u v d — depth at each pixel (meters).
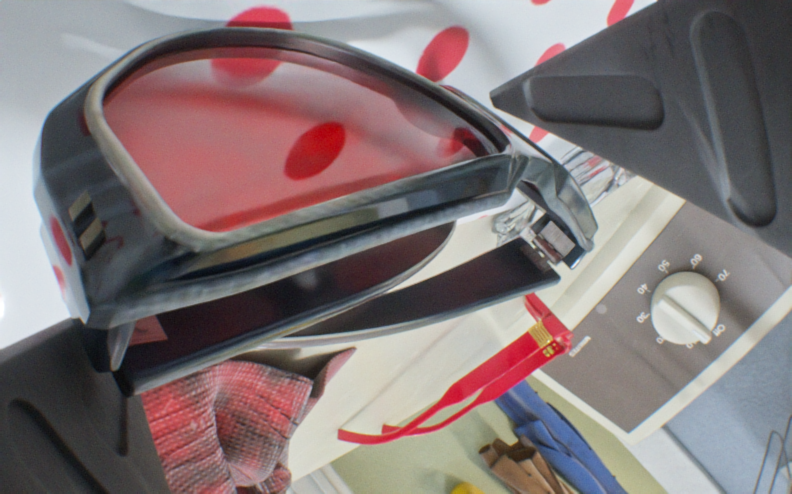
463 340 0.369
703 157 0.058
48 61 0.066
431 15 0.114
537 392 2.289
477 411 2.267
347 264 0.091
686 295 0.442
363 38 0.106
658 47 0.056
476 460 2.065
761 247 0.418
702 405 0.672
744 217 0.057
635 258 0.478
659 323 0.461
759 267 0.424
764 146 0.050
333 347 0.219
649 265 0.472
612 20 0.172
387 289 0.096
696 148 0.058
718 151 0.056
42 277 0.091
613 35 0.061
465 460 2.045
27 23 0.059
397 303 0.125
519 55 0.150
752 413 0.622
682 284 0.443
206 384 0.151
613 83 0.066
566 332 0.296
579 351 0.532
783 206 0.050
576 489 2.134
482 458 2.045
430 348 0.325
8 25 0.058
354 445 0.403
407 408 0.424
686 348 0.479
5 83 0.063
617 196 0.376
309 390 0.192
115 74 0.059
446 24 0.120
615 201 0.384
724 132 0.054
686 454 0.680
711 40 0.050
